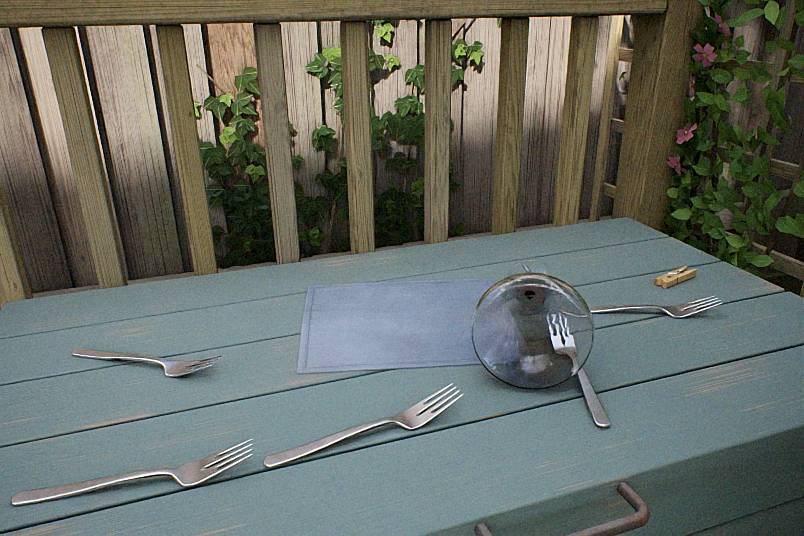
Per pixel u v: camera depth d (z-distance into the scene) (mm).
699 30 957
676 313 712
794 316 707
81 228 1132
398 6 811
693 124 1018
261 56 800
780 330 678
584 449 502
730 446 506
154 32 1057
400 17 821
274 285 801
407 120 1245
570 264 854
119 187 1131
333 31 1150
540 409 551
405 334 676
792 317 705
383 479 472
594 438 514
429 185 954
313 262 871
